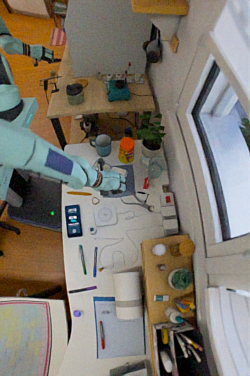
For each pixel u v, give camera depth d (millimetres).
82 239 840
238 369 354
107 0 693
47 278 1420
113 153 999
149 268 670
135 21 768
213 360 475
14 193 1216
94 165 916
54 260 1486
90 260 810
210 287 460
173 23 583
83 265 787
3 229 1525
